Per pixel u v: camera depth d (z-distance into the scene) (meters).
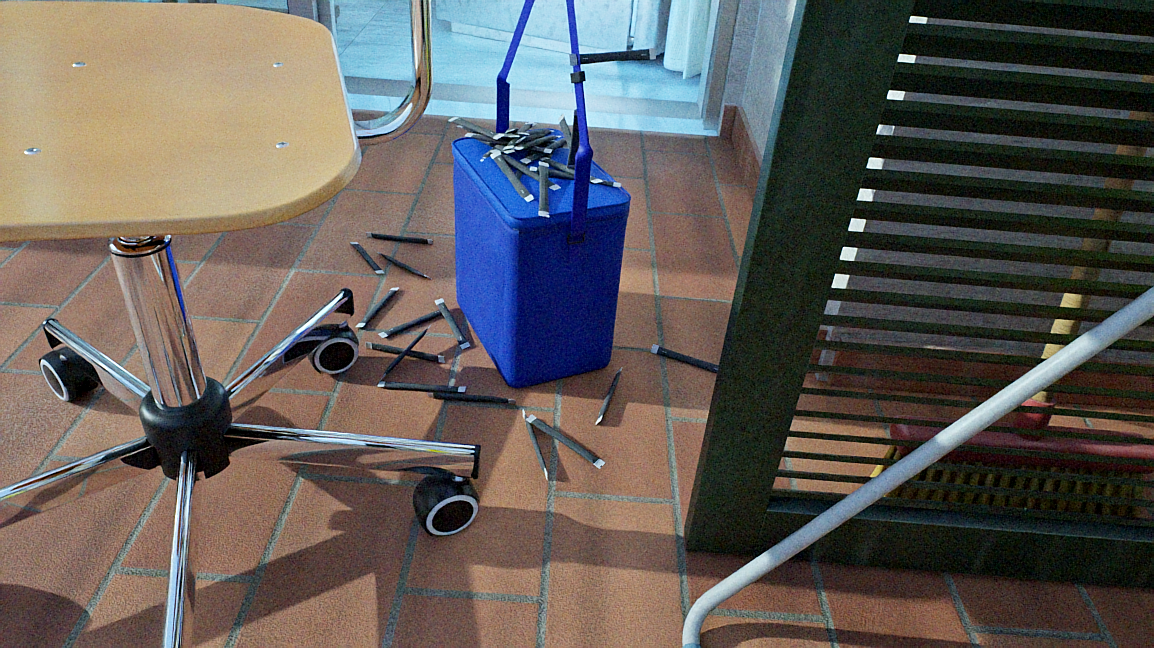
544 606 0.793
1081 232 0.632
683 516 0.899
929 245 0.631
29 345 1.063
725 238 1.425
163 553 0.814
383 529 0.857
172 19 0.768
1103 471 0.902
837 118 0.575
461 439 0.974
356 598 0.786
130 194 0.491
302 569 0.809
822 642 0.781
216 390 0.792
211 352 1.076
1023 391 0.608
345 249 1.312
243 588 0.787
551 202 0.941
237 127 0.606
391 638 0.754
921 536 0.815
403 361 1.088
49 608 0.755
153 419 0.757
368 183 1.508
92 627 0.743
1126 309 0.571
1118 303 1.028
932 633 0.797
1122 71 0.571
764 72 1.573
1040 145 0.913
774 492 0.792
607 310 1.041
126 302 0.698
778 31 1.483
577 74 0.861
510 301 0.979
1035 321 1.048
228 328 1.121
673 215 1.483
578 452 0.961
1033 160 0.594
